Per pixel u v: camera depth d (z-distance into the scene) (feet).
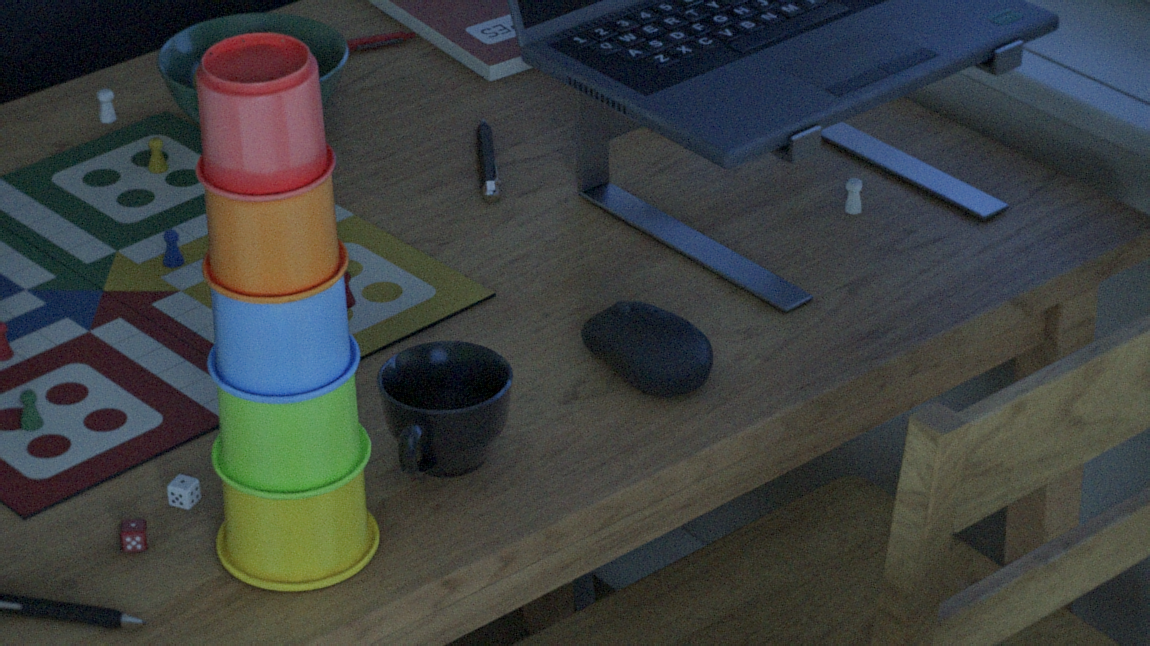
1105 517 6.247
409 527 6.168
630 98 6.783
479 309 6.914
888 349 6.728
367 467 6.361
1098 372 5.851
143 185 7.442
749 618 7.476
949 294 6.930
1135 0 7.895
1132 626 8.130
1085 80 7.498
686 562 7.686
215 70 5.521
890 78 6.844
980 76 7.646
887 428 8.681
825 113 6.709
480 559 6.069
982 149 7.540
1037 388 5.745
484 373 6.395
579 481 6.300
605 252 7.129
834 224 7.224
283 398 5.747
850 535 7.774
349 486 5.950
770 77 6.860
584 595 9.206
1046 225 7.200
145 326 6.858
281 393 5.761
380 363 6.720
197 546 6.124
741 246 7.141
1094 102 7.393
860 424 6.968
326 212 5.638
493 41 8.025
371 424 6.505
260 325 5.681
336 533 5.969
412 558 6.074
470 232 7.226
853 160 7.503
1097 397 5.884
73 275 7.065
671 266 7.066
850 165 7.480
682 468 6.365
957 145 7.561
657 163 7.509
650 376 6.518
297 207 5.570
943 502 5.657
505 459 6.377
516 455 6.389
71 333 6.838
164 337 6.815
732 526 9.489
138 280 7.039
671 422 6.488
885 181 7.405
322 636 5.858
